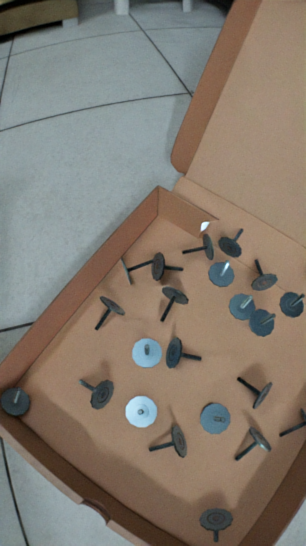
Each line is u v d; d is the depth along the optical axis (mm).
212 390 344
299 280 396
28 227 448
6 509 275
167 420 329
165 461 307
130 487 294
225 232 428
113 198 472
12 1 721
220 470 302
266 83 345
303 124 342
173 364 334
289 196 386
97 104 591
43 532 266
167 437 320
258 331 371
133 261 419
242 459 306
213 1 1006
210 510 277
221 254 424
